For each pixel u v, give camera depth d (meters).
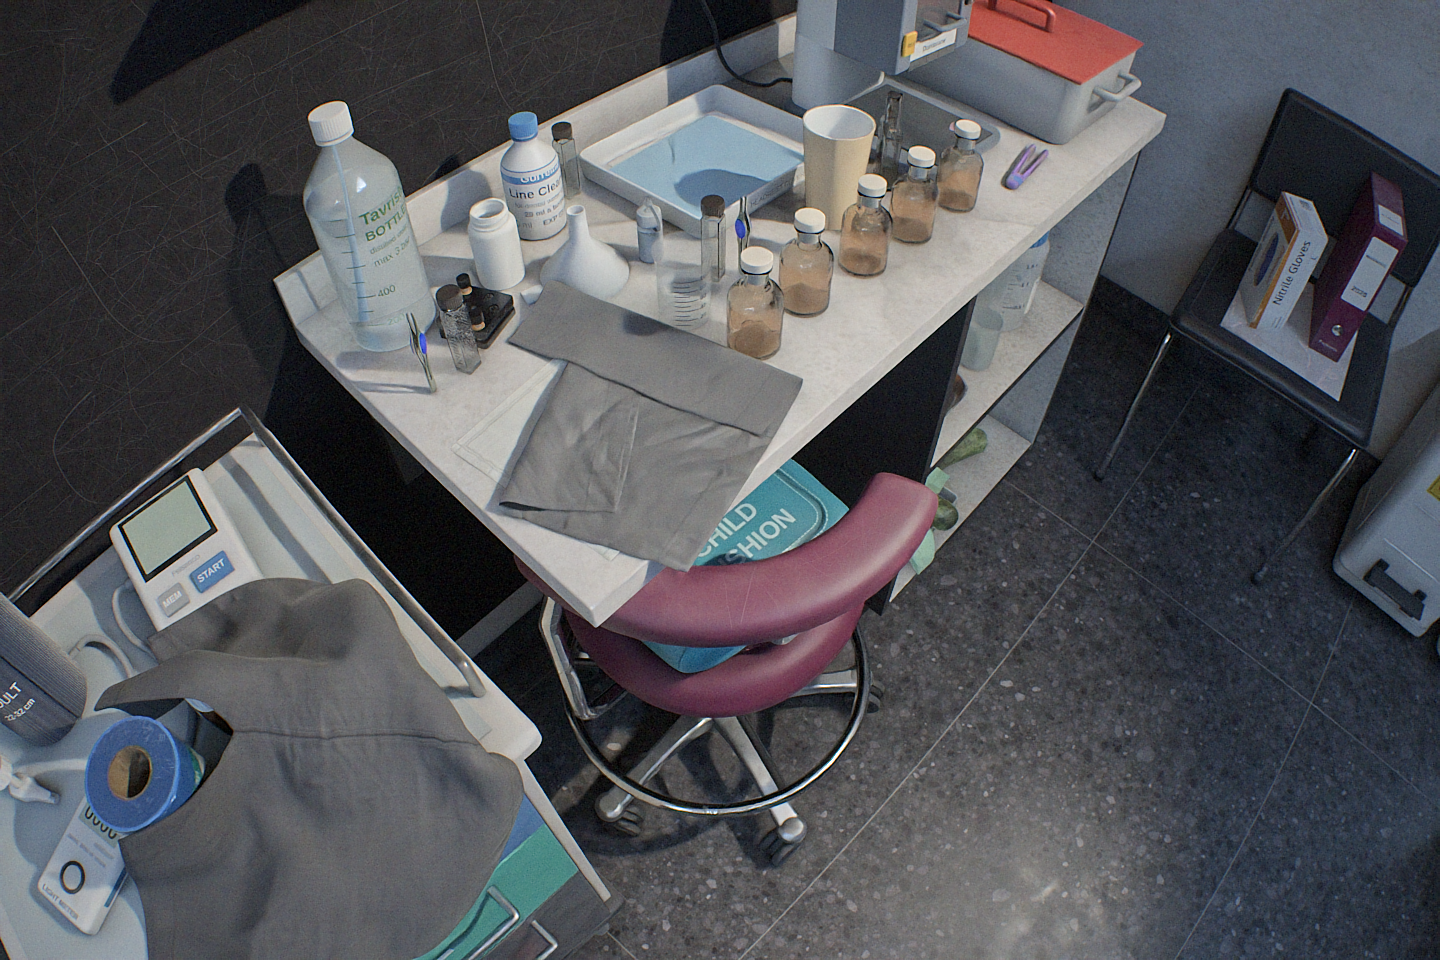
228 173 0.676
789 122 0.999
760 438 0.734
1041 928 1.297
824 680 1.455
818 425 0.767
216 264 0.722
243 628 0.600
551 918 0.940
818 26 0.915
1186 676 1.560
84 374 0.663
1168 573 1.699
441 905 0.567
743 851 1.395
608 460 0.717
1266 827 1.367
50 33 0.461
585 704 1.020
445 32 0.762
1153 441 1.907
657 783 1.465
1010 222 0.921
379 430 1.009
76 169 0.551
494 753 0.597
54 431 0.664
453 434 0.741
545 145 0.834
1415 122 1.236
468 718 0.612
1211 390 2.009
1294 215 1.257
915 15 0.840
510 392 0.769
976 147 0.979
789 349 0.798
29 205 0.532
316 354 0.827
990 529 1.767
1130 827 1.392
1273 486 1.832
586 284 0.826
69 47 0.482
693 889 1.356
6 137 0.481
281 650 0.584
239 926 0.505
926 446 1.165
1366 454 1.769
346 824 0.549
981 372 1.335
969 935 1.298
